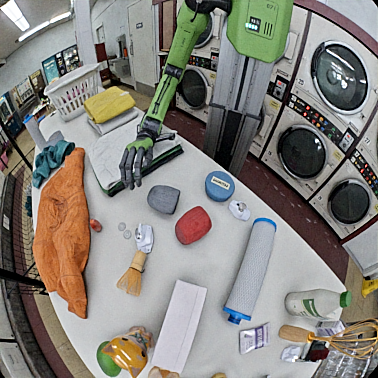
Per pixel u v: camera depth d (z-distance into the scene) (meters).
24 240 0.944
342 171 0.851
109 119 0.597
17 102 2.119
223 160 0.834
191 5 0.210
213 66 1.414
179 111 2.415
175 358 0.137
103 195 0.432
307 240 1.173
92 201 0.416
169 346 0.151
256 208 0.428
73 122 0.720
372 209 0.571
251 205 0.433
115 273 0.306
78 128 0.670
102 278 0.293
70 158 0.449
